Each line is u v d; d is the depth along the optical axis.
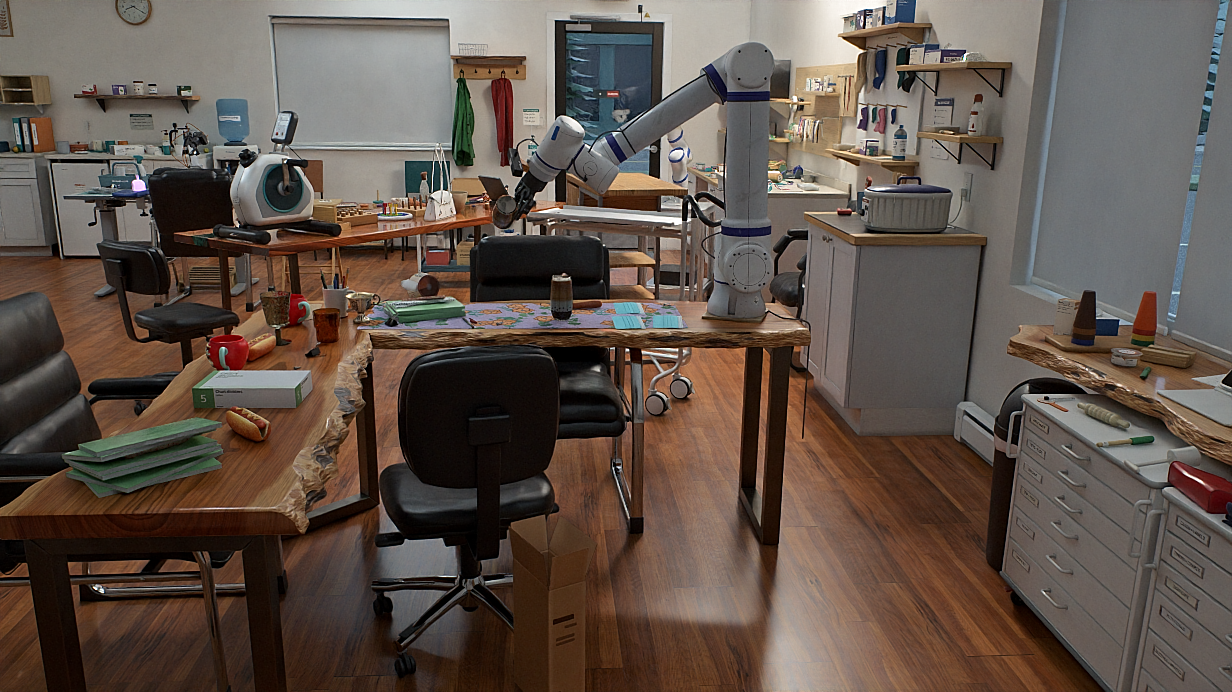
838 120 6.262
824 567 3.207
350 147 9.062
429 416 2.316
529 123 8.589
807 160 7.080
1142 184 3.262
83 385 5.022
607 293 3.777
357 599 2.969
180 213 6.461
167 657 2.656
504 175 9.213
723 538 3.405
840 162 6.294
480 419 2.305
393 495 2.614
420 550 3.287
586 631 2.811
